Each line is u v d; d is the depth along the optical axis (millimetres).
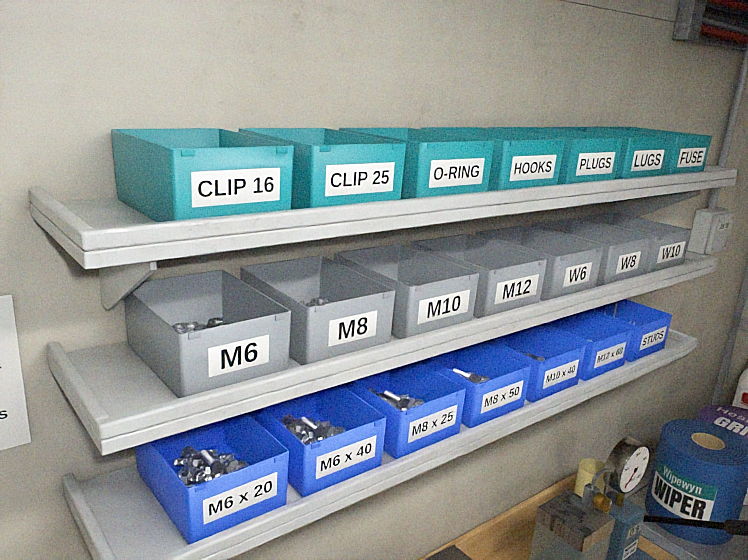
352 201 627
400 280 900
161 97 649
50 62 580
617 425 1527
